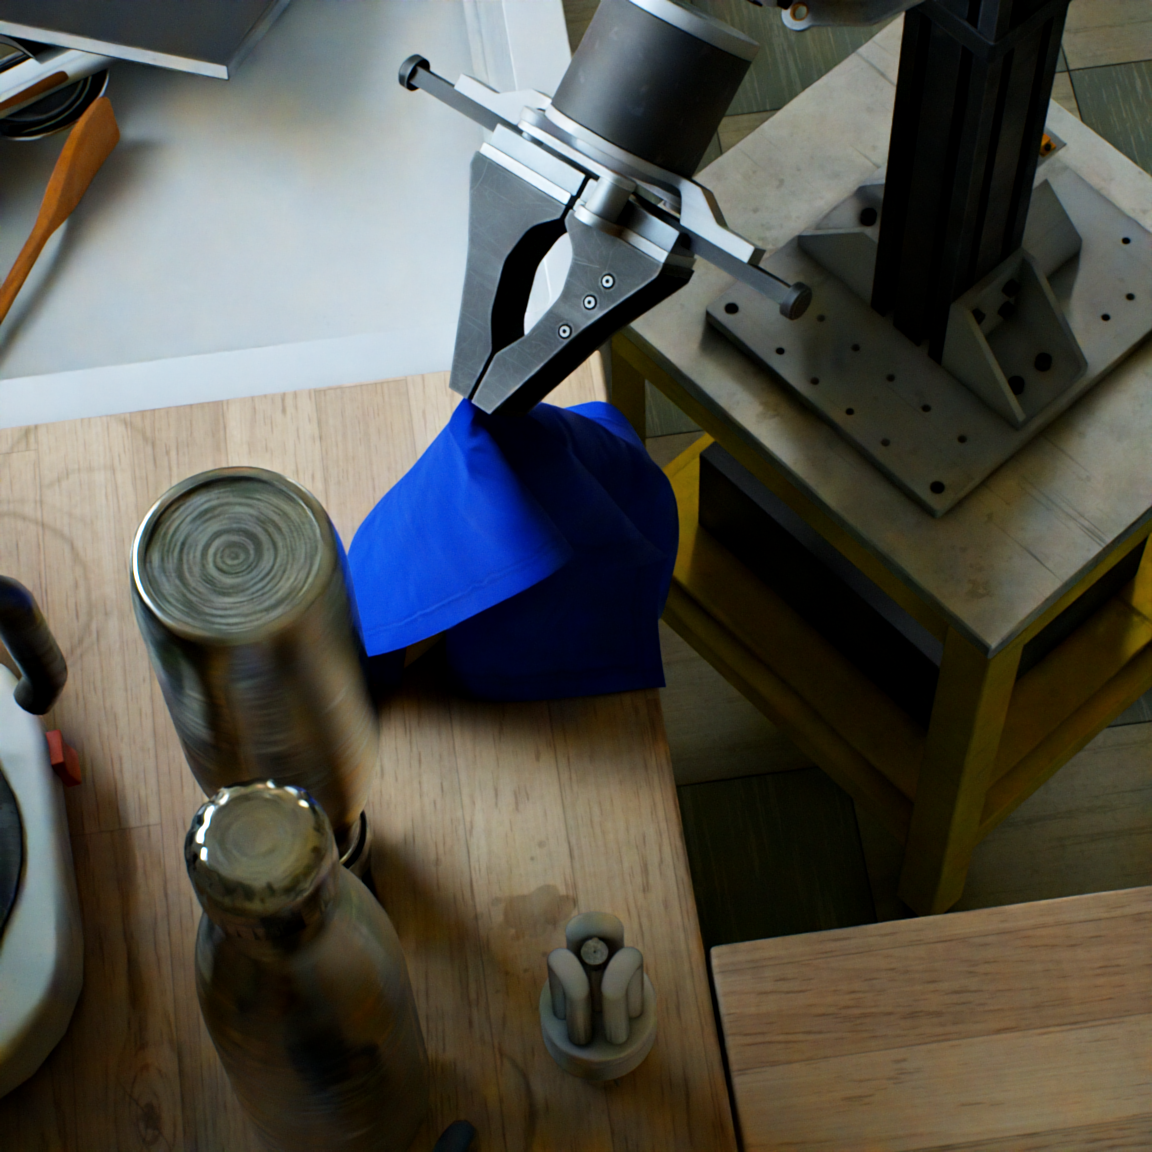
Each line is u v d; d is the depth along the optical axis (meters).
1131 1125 1.079
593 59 0.976
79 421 1.237
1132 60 2.445
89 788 1.155
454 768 1.155
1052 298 1.705
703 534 2.069
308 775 0.984
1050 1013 1.100
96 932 1.126
